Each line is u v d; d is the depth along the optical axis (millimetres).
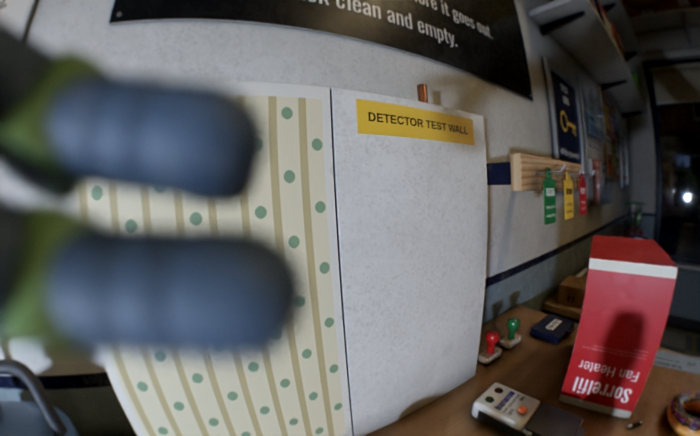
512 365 458
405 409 369
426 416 366
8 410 105
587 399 297
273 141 247
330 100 275
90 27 212
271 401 266
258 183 244
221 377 238
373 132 298
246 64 333
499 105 609
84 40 212
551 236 812
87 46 217
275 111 244
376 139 301
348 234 295
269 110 241
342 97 276
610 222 1330
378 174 306
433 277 363
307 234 272
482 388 411
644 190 1638
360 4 400
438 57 493
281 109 247
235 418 246
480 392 402
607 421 255
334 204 284
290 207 261
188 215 216
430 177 344
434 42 486
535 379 402
